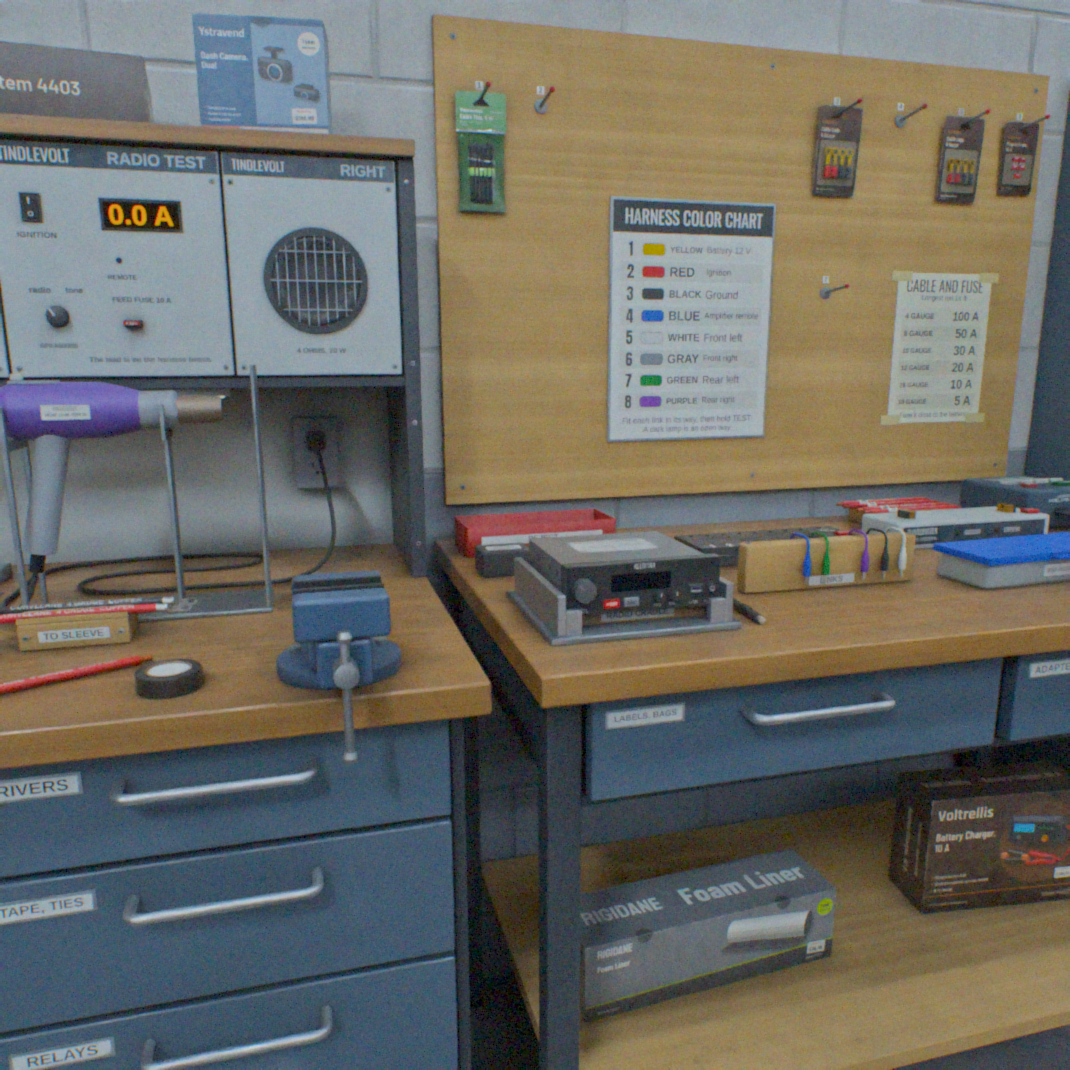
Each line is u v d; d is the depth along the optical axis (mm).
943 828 1451
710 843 1699
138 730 773
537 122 1410
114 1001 849
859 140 1550
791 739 999
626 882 1574
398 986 929
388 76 1356
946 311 1682
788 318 1598
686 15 1457
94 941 832
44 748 755
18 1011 826
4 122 1002
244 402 1377
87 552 1360
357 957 909
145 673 850
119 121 1032
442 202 1396
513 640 981
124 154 1050
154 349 1102
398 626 1029
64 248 1053
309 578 829
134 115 1087
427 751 883
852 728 1019
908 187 1608
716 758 977
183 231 1083
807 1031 1227
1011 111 1632
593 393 1528
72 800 799
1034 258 1735
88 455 1333
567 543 1098
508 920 1469
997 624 1030
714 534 1400
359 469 1446
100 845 814
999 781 1503
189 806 829
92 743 764
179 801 826
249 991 891
